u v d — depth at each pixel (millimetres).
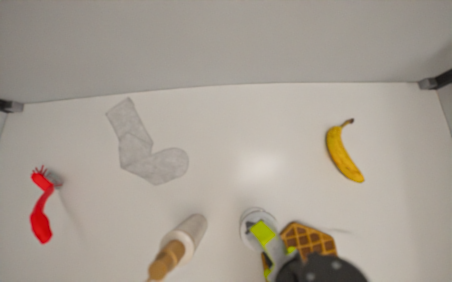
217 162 407
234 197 389
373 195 383
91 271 356
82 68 336
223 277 352
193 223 300
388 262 349
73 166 410
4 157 419
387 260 350
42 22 226
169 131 426
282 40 302
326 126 422
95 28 248
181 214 383
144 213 384
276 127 423
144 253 364
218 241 369
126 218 381
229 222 377
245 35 289
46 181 357
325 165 401
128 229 376
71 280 351
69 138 427
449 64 367
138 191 395
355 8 236
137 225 378
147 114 437
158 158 409
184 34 279
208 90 448
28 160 416
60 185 394
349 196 384
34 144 426
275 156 408
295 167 401
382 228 366
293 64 374
